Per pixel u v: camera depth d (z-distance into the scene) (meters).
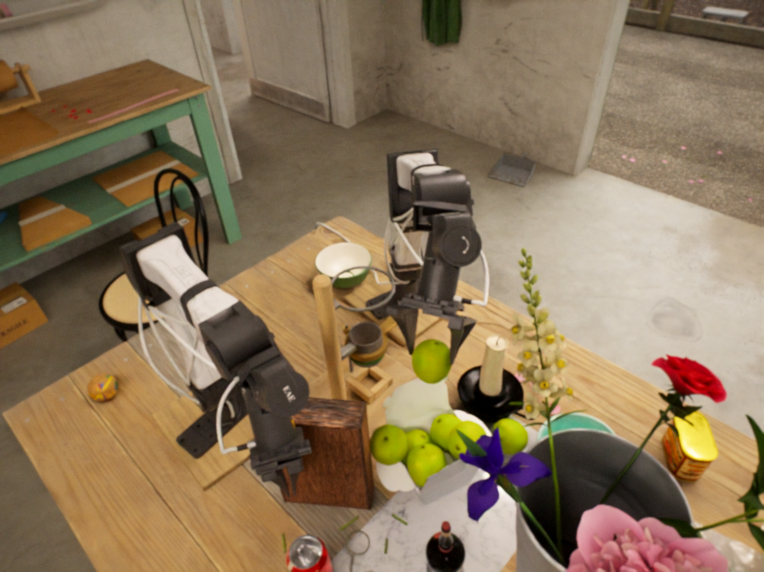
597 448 0.697
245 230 3.187
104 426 1.111
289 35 4.008
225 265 2.944
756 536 0.524
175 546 0.920
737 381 2.224
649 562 0.443
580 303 2.608
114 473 1.029
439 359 0.814
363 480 0.884
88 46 2.630
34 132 2.210
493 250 2.948
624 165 3.577
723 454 1.008
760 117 4.023
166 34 2.873
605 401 1.107
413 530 0.922
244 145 4.022
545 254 2.903
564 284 2.716
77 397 1.170
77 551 1.810
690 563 0.424
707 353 2.343
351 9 3.695
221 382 0.990
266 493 0.986
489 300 1.348
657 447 1.026
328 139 4.040
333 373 0.995
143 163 2.896
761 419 2.085
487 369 1.024
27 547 1.827
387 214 3.254
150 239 0.790
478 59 3.567
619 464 0.693
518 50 3.333
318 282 0.851
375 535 0.918
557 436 0.685
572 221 3.122
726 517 0.919
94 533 0.943
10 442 2.145
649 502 0.671
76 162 2.831
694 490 0.958
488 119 3.758
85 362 2.450
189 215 3.334
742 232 2.979
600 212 3.179
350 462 0.849
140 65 2.777
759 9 6.032
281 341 1.271
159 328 1.320
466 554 0.889
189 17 2.909
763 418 2.088
